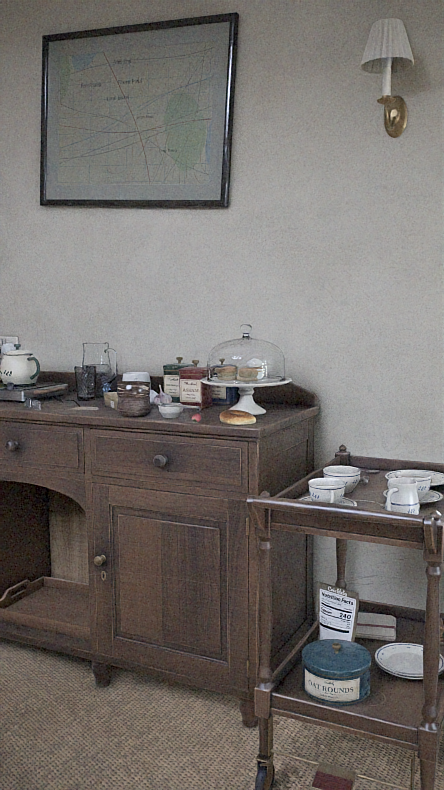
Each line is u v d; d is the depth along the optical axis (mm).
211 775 1865
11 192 2800
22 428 2282
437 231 2124
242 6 2305
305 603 2358
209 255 2458
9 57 2729
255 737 2027
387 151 2160
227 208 2409
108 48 2523
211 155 2399
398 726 1606
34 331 2829
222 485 1989
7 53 2731
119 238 2608
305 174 2278
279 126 2297
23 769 1894
